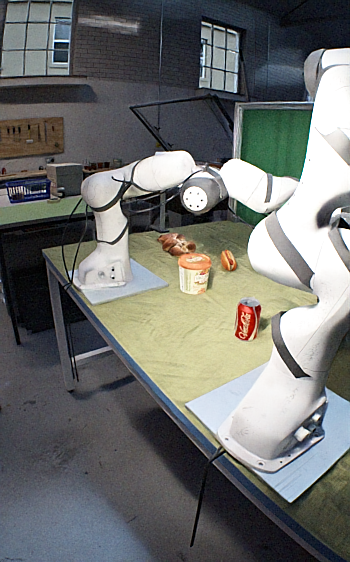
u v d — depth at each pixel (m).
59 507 1.153
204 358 0.813
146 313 1.009
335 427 0.578
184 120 6.243
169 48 5.463
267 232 0.493
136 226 4.742
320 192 0.421
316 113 0.413
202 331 0.927
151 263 1.392
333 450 0.525
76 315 2.543
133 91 5.449
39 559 0.894
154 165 0.945
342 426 0.578
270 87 7.141
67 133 5.106
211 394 0.677
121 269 1.138
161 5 4.990
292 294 1.159
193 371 0.766
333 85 0.379
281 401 0.523
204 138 6.658
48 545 0.967
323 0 5.712
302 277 0.461
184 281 1.129
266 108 1.671
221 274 1.307
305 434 0.502
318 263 0.442
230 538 1.062
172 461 1.443
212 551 1.008
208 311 1.033
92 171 5.128
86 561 0.929
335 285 0.434
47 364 2.063
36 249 2.373
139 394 1.868
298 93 7.727
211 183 0.880
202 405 0.647
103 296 1.075
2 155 4.611
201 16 5.500
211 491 1.288
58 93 4.755
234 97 6.360
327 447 0.533
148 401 1.819
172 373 0.757
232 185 0.890
